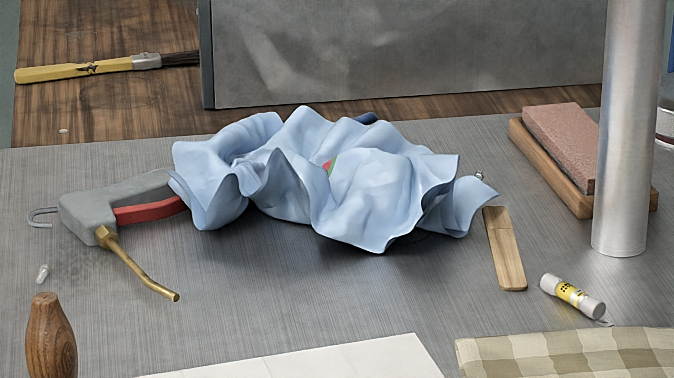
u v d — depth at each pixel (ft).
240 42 5.007
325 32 5.040
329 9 5.009
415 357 3.321
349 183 3.823
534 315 3.485
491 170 4.186
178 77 5.360
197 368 3.286
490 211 3.934
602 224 3.717
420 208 3.646
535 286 3.600
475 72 5.186
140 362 3.314
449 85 5.190
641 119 3.579
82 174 4.178
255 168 3.912
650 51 3.511
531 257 3.735
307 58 5.068
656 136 4.338
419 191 3.804
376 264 3.707
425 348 3.360
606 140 3.630
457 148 4.318
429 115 5.042
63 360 2.517
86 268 3.697
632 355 3.300
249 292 3.588
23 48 5.632
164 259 3.736
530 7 5.119
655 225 3.884
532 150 4.196
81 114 5.067
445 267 3.692
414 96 5.190
